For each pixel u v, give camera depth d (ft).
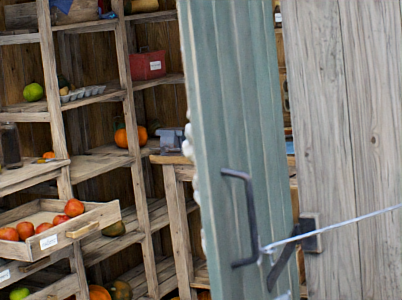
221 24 4.351
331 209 5.843
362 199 5.723
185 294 12.138
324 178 5.845
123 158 11.831
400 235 5.612
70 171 11.195
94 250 11.341
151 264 12.055
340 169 5.780
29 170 9.660
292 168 11.086
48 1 10.402
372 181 5.674
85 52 13.346
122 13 11.885
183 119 14.073
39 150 12.131
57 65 12.676
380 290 5.721
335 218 5.835
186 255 12.103
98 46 13.677
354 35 5.633
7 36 10.670
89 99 11.061
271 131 5.371
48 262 9.697
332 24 5.700
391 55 5.522
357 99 5.669
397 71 5.513
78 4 11.145
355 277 5.804
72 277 10.082
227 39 4.448
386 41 5.529
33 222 9.696
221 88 4.236
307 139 5.877
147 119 14.428
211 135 3.974
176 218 12.055
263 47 5.353
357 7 5.602
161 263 13.759
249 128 4.768
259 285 4.665
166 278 12.958
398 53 5.497
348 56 5.669
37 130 12.129
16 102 11.756
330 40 5.719
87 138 12.905
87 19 11.307
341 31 5.698
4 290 10.194
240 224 4.364
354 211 5.760
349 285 5.833
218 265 3.885
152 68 12.948
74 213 9.688
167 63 14.107
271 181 5.238
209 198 3.865
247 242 4.479
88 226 8.935
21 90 11.876
